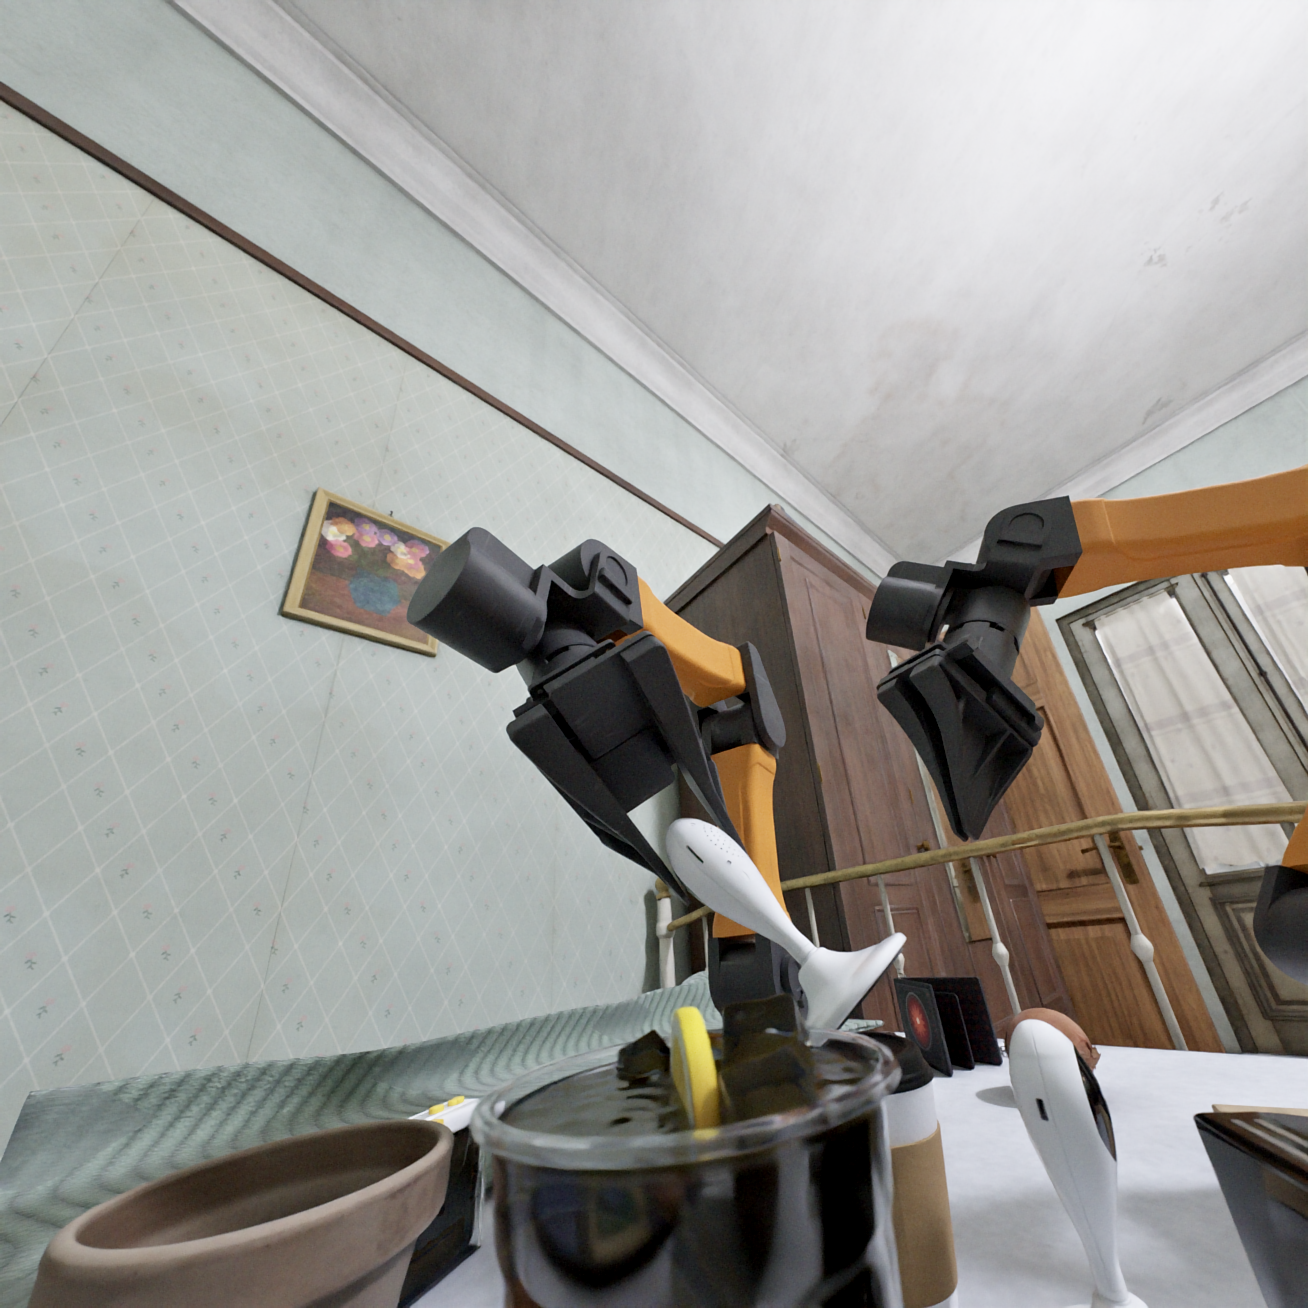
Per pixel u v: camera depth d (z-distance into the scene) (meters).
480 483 1.522
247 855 0.882
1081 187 1.993
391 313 1.514
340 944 0.927
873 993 1.043
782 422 2.788
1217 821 0.585
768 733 0.514
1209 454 2.925
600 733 0.256
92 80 1.153
